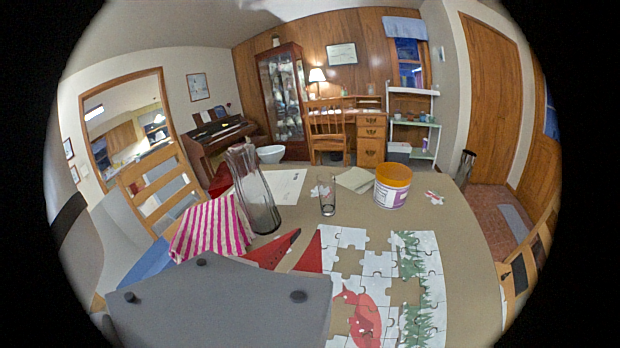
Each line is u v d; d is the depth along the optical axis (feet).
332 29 4.950
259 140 6.575
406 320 0.341
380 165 1.172
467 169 2.928
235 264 0.203
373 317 0.426
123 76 1.967
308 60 6.248
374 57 5.040
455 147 3.449
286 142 7.715
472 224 0.617
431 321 0.262
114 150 5.997
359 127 5.300
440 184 1.159
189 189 2.151
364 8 3.726
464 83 2.290
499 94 1.422
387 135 6.478
